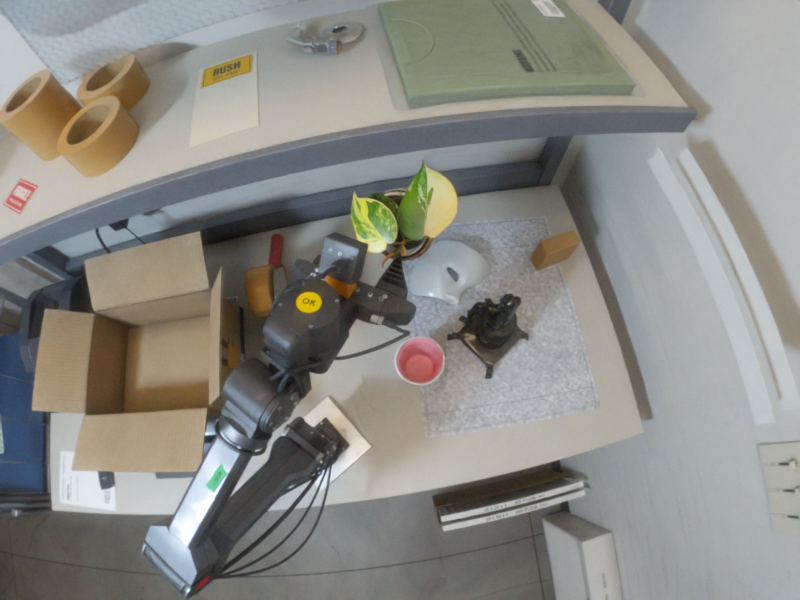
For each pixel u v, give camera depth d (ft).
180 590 1.099
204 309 2.442
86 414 1.944
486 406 2.447
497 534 4.584
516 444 2.359
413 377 2.517
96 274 2.128
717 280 1.070
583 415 2.393
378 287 1.475
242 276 2.888
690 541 2.018
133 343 2.501
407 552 4.564
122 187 1.223
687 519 2.074
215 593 4.370
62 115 1.243
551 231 2.900
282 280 2.564
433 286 2.644
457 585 4.361
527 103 1.253
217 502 1.103
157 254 2.123
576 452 2.310
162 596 4.318
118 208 1.228
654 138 1.991
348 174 2.834
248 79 1.384
